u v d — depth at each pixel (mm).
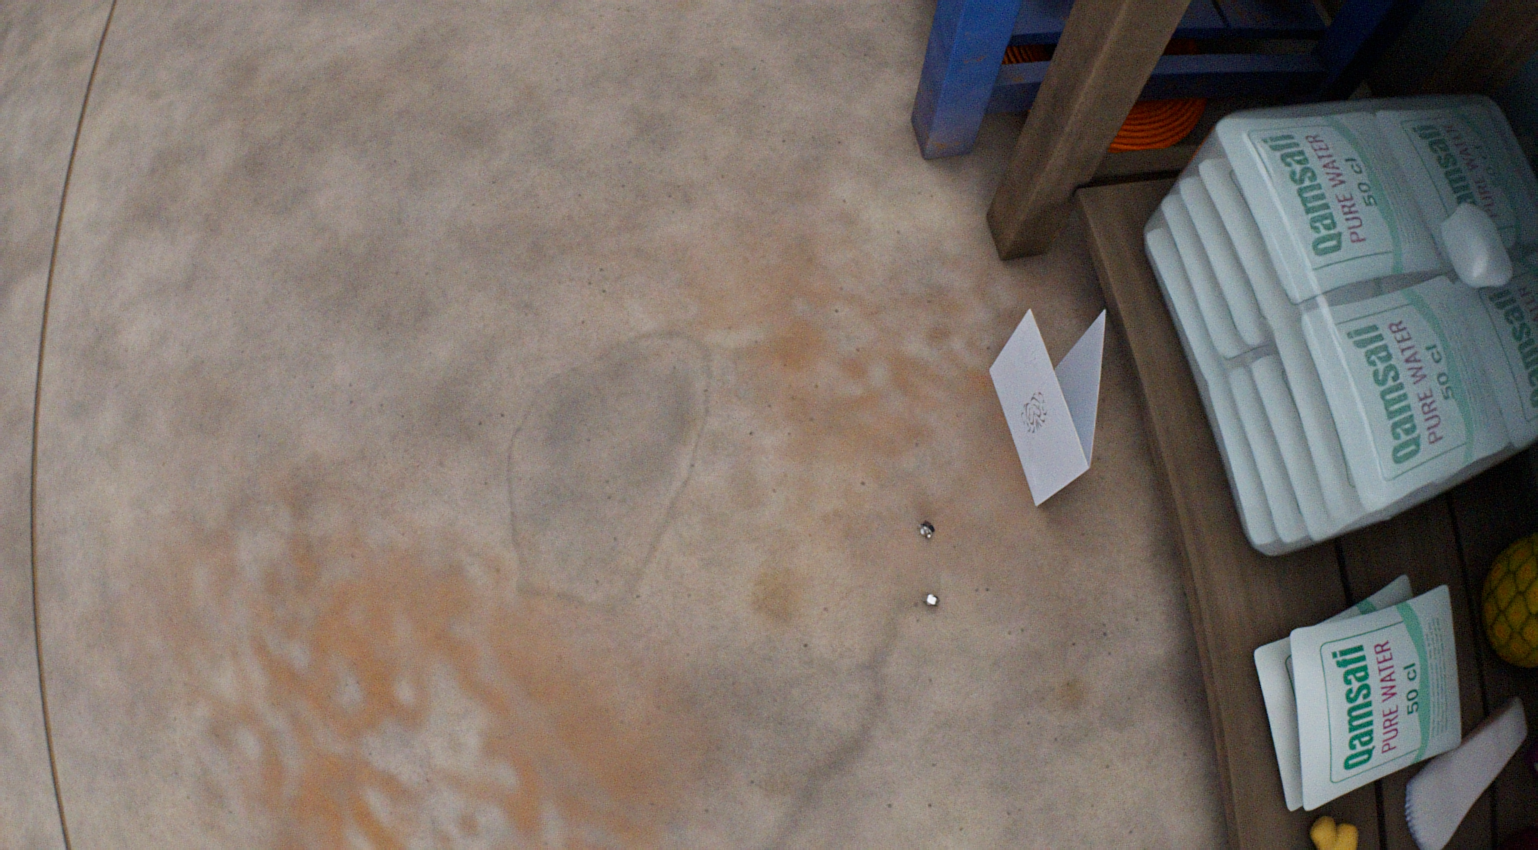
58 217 880
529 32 926
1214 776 701
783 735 721
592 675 735
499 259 845
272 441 793
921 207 858
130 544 761
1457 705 519
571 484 782
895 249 845
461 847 689
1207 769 703
